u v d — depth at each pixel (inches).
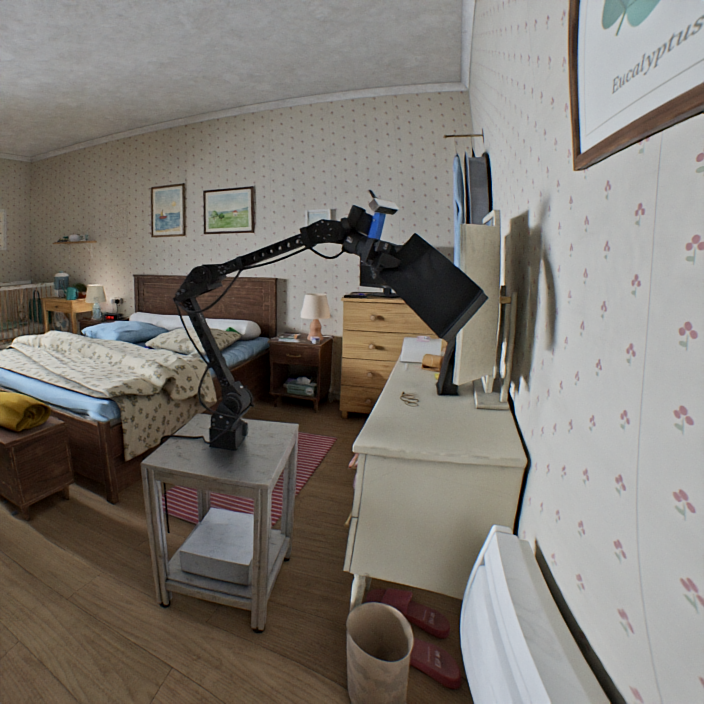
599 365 18.95
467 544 33.44
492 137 66.03
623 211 16.81
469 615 26.93
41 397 83.56
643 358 14.96
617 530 16.58
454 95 107.82
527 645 18.92
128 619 44.19
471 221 75.53
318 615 44.60
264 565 41.27
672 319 13.41
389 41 86.60
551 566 23.35
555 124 26.80
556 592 22.67
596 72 18.63
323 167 129.98
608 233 18.41
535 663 18.24
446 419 42.23
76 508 70.67
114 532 64.16
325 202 130.50
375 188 122.49
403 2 68.96
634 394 15.48
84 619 43.63
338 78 112.67
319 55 97.98
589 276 21.07
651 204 14.70
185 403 93.35
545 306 31.89
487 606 24.17
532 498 28.46
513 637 20.14
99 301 166.67
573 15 20.75
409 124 115.62
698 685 14.08
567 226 25.48
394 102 117.14
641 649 16.16
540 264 34.31
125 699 34.71
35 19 73.33
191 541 50.04
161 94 126.58
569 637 19.86
